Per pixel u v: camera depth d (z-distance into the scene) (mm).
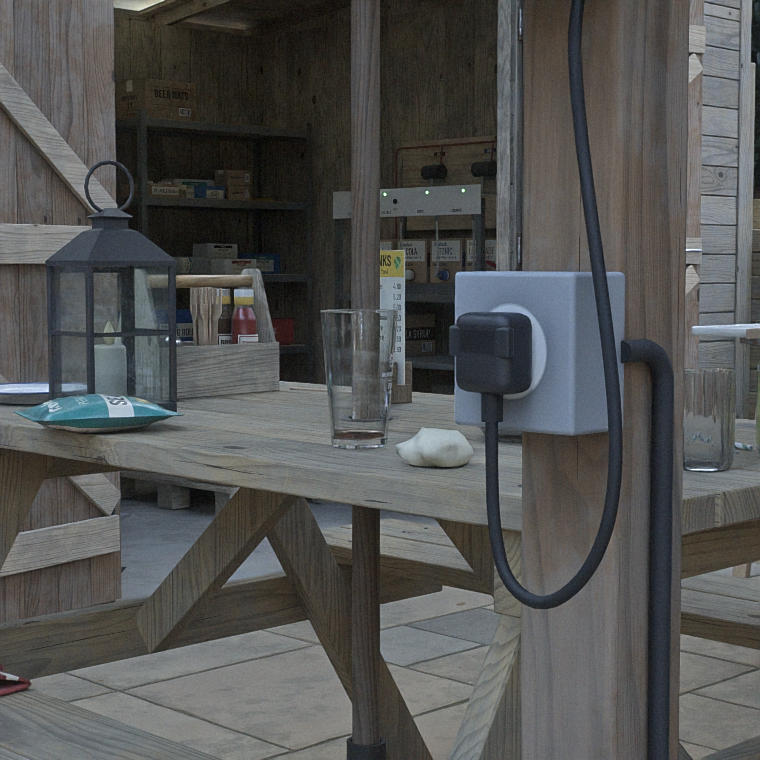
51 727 1688
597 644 838
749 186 6519
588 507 837
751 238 6552
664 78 836
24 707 1764
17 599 3956
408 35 7683
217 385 2432
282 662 3676
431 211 6935
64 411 1845
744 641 2178
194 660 3699
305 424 1997
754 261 6567
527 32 850
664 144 839
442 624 4066
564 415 787
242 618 2627
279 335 8180
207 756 1588
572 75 781
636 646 846
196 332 2451
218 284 2495
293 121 8339
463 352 799
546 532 859
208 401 2330
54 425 1843
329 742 3061
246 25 8527
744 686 3468
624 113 813
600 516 832
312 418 2071
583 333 786
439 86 7551
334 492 1564
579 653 847
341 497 1557
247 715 3246
